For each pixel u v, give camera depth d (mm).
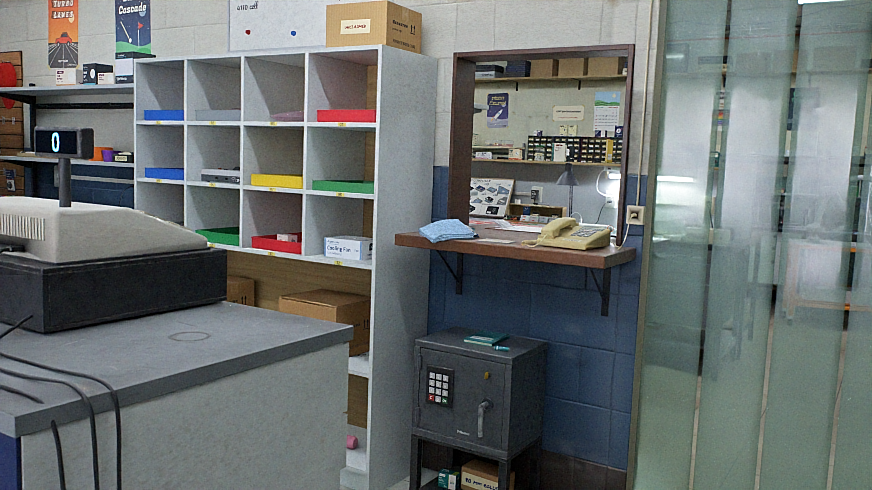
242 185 2854
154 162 3261
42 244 1155
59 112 4064
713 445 3300
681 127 7493
